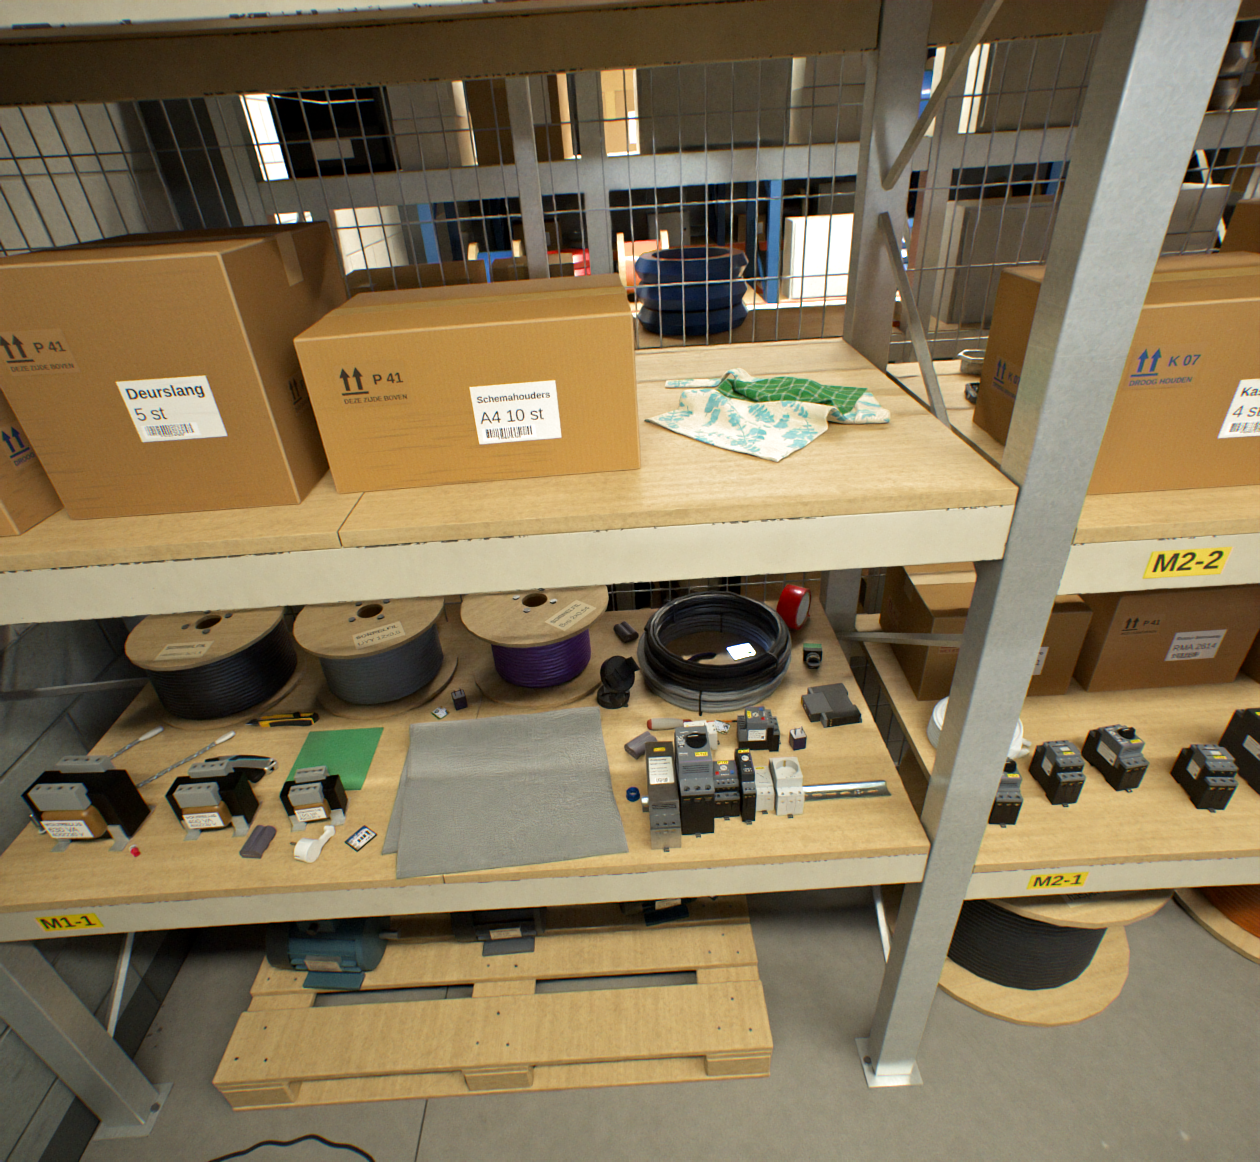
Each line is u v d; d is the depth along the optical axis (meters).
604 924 1.793
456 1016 1.623
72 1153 1.549
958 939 1.735
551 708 1.530
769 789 1.252
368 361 0.859
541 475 0.951
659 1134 1.532
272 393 0.869
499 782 1.350
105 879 1.228
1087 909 1.474
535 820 1.268
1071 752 1.288
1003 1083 1.574
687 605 1.672
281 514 0.906
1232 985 1.723
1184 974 1.749
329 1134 1.571
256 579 0.886
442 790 1.339
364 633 1.501
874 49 1.191
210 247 0.812
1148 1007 1.690
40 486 0.932
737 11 1.159
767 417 1.080
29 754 1.487
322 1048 1.583
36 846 1.299
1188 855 1.220
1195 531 0.885
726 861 1.193
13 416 0.898
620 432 0.926
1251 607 1.452
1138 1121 1.507
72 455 0.883
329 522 0.877
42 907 1.206
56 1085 1.515
